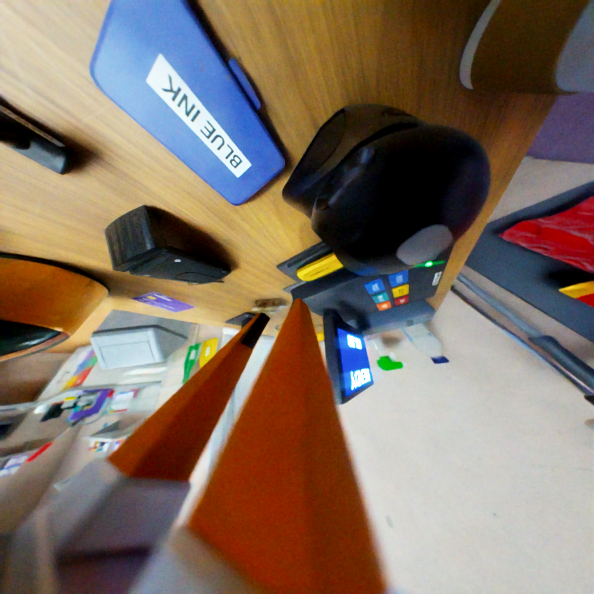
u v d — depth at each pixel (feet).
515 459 1.403
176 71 0.268
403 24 0.283
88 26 0.247
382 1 0.262
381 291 0.977
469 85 0.342
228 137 0.347
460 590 1.255
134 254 0.453
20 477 5.955
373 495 1.731
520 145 0.485
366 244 0.233
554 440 1.352
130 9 0.221
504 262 2.101
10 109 0.302
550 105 0.411
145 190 0.448
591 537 1.113
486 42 0.275
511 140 0.469
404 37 0.294
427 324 2.244
